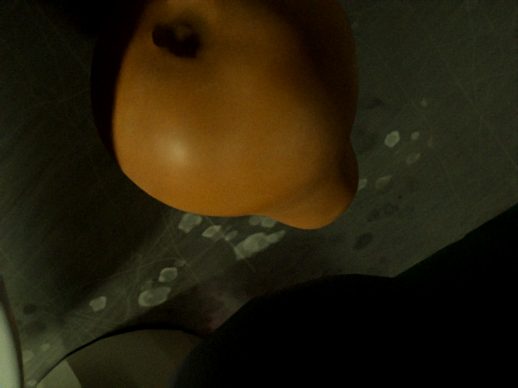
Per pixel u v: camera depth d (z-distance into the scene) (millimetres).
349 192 325
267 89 242
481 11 339
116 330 378
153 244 355
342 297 51
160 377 362
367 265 408
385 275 417
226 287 384
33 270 341
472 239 59
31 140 305
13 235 328
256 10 244
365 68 337
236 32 243
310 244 386
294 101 244
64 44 287
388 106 352
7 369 245
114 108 251
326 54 249
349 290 52
